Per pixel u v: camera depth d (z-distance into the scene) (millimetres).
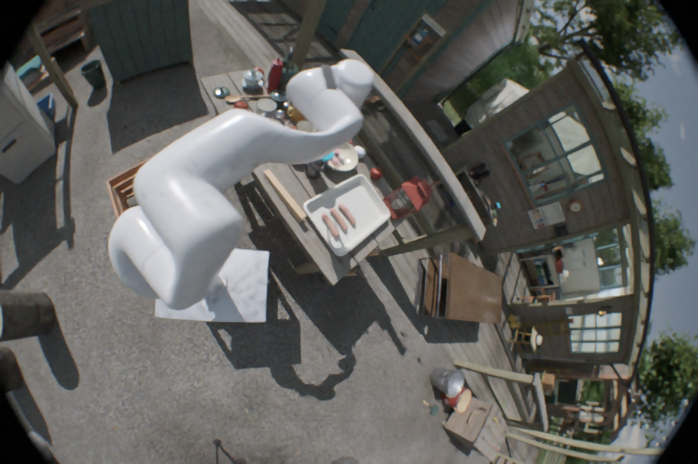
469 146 2151
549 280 3559
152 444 466
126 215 163
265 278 745
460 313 1414
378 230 847
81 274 578
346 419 1129
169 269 175
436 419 1480
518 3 1032
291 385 1061
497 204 2002
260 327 1100
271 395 979
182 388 737
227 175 183
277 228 1348
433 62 1867
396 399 1366
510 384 1269
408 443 1257
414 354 1591
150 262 166
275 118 669
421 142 856
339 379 1221
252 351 1027
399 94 2391
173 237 131
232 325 1021
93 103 713
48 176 465
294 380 1082
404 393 1419
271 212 1357
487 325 2320
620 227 1851
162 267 171
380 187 932
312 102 243
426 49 1768
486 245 2695
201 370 837
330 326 1322
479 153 2107
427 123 3061
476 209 2545
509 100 3346
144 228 171
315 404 1080
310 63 2090
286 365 1094
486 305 1656
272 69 646
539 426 1173
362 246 783
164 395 661
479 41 1751
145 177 125
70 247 557
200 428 684
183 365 793
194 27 1370
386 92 862
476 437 1124
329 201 765
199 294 198
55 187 510
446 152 2412
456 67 2321
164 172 133
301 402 1045
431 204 2337
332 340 1296
